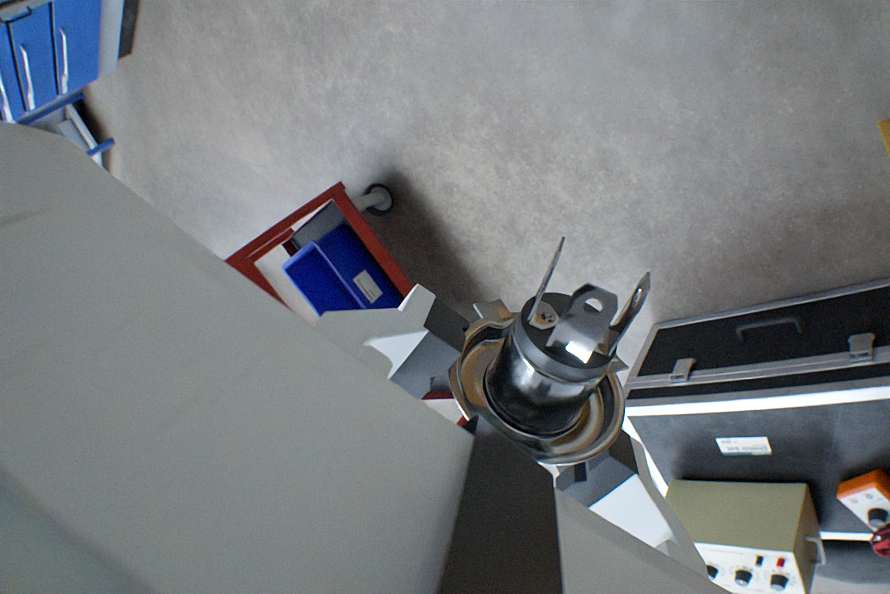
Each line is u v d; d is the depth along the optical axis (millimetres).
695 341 956
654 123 835
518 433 101
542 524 50
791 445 714
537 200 1121
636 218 984
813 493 736
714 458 855
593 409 110
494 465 56
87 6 1345
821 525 762
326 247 1307
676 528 88
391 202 1412
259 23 1299
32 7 1136
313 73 1303
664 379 922
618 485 100
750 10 610
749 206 807
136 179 2876
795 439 702
